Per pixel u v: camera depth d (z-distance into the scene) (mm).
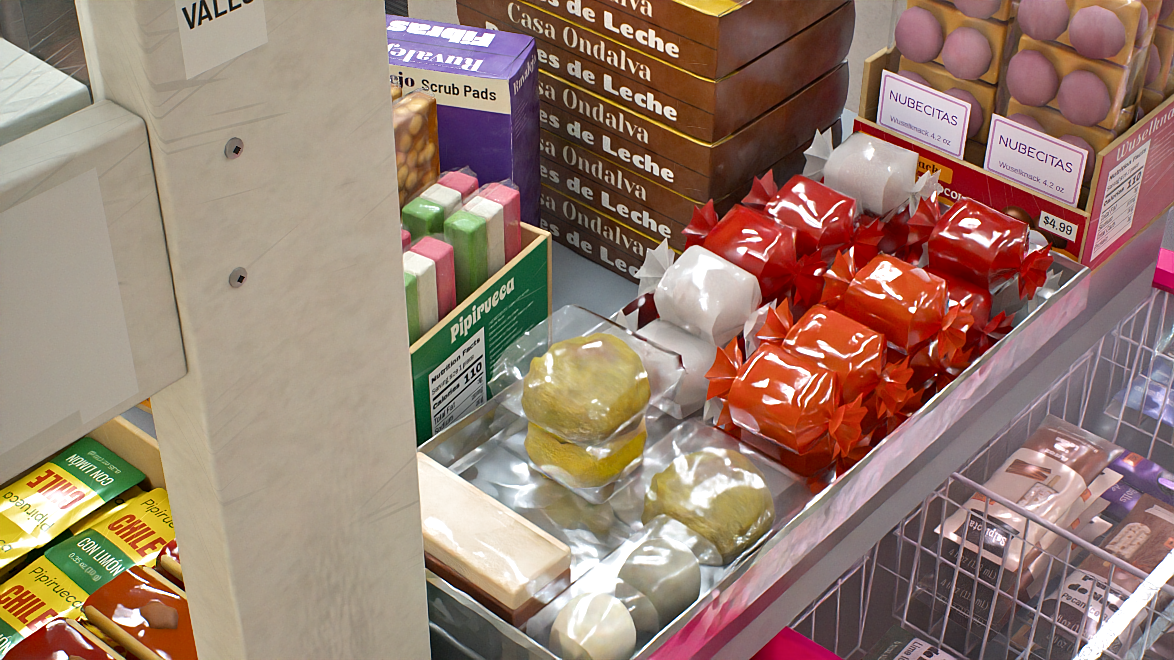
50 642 735
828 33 1000
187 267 552
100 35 517
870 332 835
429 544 768
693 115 956
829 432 811
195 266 554
